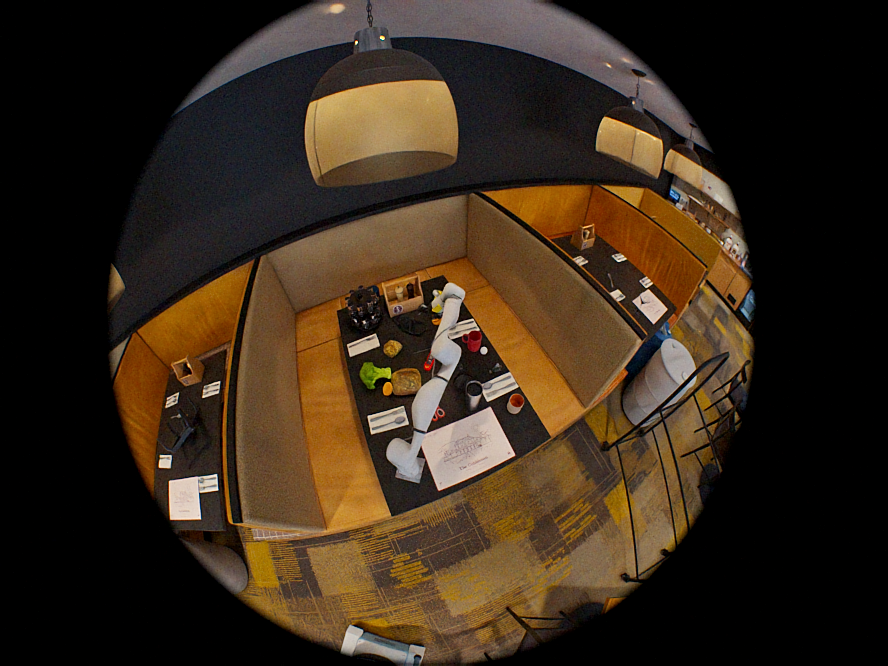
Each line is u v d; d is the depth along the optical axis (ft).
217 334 6.418
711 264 7.219
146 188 2.784
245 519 1.849
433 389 3.071
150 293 4.407
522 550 4.118
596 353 4.271
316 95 1.852
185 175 3.424
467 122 5.883
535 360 5.983
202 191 4.000
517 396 4.174
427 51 4.046
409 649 2.276
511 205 8.038
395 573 3.945
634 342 3.310
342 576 3.779
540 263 5.231
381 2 1.674
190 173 3.490
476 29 3.065
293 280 6.710
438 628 2.877
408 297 5.958
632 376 6.482
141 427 3.508
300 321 7.313
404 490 3.410
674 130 7.881
